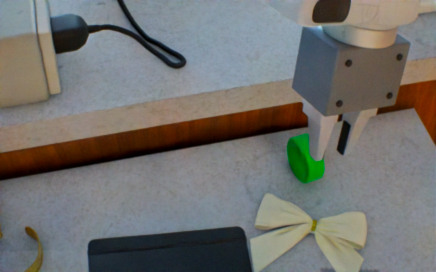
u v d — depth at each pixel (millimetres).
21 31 608
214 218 677
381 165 724
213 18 764
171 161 721
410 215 683
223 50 730
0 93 652
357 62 535
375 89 561
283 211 664
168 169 714
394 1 495
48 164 715
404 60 559
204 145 736
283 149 735
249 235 665
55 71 654
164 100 684
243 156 728
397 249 657
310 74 559
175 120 711
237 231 650
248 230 669
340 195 698
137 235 645
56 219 671
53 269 634
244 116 733
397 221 678
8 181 698
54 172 708
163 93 688
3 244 649
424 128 760
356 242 645
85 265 638
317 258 649
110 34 743
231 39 742
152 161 721
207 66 714
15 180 700
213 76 705
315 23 489
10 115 664
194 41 738
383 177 714
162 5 777
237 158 726
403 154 734
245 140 742
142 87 692
